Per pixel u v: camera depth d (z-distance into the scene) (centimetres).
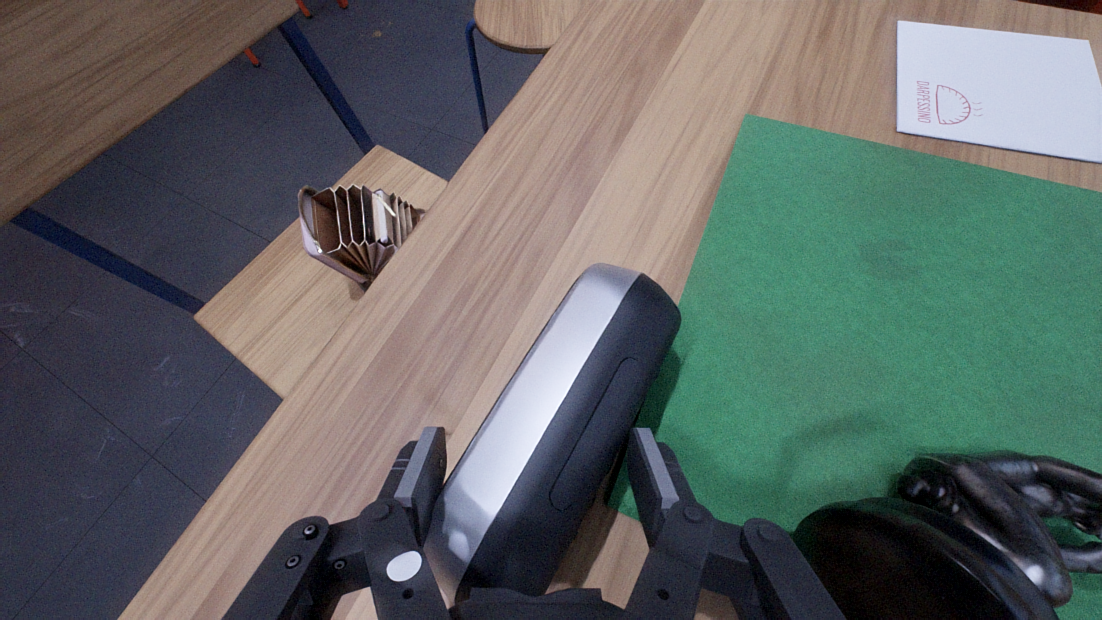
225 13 46.6
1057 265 21.5
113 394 105.4
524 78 143.9
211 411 101.1
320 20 170.2
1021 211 23.0
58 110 39.9
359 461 20.6
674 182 26.4
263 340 55.9
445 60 151.9
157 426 100.6
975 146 25.6
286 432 21.6
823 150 26.0
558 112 30.0
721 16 33.1
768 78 29.6
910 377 19.7
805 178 25.2
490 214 26.6
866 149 25.7
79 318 116.4
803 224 23.8
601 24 34.0
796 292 22.1
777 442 19.0
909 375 19.8
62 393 106.7
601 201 26.2
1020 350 19.8
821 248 23.1
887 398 19.4
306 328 56.2
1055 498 14.9
